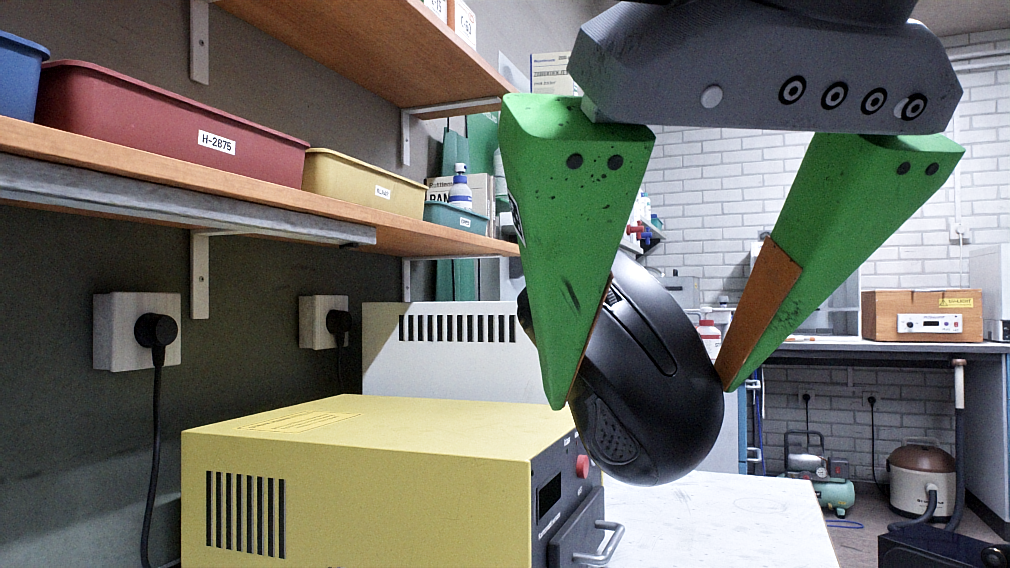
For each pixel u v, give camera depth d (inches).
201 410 31.91
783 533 32.88
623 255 10.90
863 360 135.36
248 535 25.81
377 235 34.46
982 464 117.72
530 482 21.62
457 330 37.28
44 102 17.48
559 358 8.85
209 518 26.57
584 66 6.78
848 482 122.32
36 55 16.05
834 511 125.18
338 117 42.96
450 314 37.47
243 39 34.90
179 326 28.82
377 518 23.64
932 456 119.57
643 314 10.01
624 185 6.96
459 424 28.15
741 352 10.17
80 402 26.14
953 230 130.18
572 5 101.95
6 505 23.49
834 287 9.29
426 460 22.93
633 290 10.32
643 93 6.13
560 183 6.72
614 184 6.91
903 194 8.21
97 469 26.79
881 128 7.15
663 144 152.99
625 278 10.49
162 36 30.05
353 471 24.04
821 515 35.65
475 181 47.36
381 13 33.84
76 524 25.92
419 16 34.23
